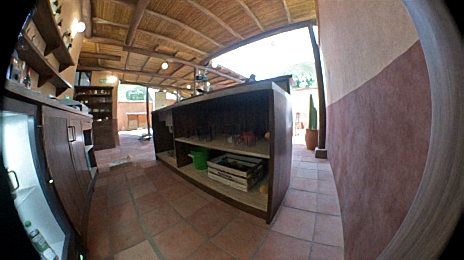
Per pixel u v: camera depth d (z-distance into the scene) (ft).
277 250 1.455
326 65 5.244
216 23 6.386
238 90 2.238
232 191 2.898
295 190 3.333
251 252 1.474
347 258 0.810
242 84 4.118
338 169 3.117
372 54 0.939
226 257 1.375
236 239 1.788
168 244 1.467
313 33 5.240
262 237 1.802
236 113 4.693
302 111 20.065
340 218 1.791
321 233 1.590
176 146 4.319
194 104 3.531
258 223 2.200
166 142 6.767
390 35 0.478
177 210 2.517
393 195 0.532
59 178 0.601
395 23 0.343
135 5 3.144
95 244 0.720
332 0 1.581
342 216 1.762
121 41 5.018
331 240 1.347
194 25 6.266
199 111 5.262
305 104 19.632
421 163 0.287
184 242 1.600
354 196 1.493
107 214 1.609
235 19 6.111
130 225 1.611
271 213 2.135
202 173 3.966
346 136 2.607
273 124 1.968
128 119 27.453
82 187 1.353
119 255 0.824
